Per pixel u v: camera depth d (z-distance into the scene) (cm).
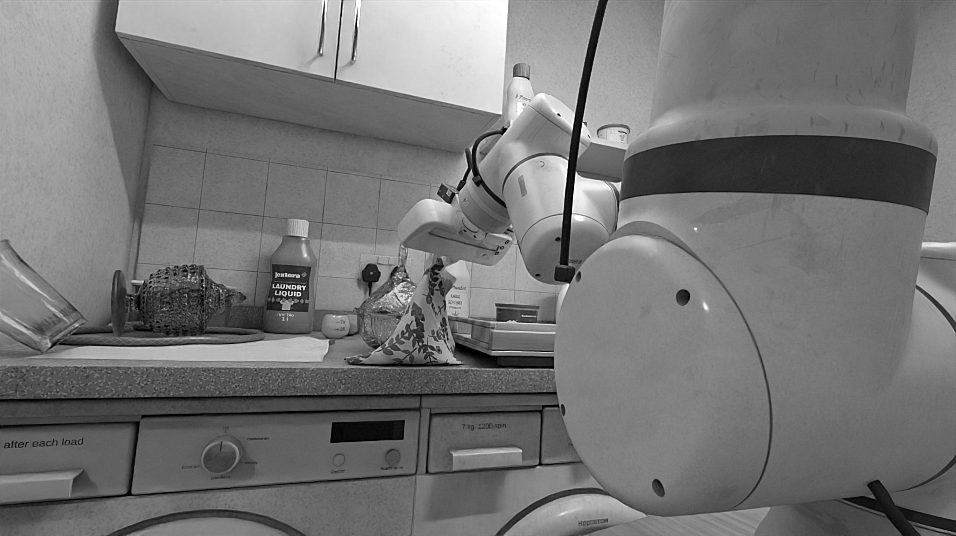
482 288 134.0
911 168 19.7
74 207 80.5
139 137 104.3
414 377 63.9
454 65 102.9
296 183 118.0
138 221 105.9
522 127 55.8
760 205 20.5
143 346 68.9
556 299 142.4
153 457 56.3
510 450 70.4
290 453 61.7
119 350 63.6
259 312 111.9
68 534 53.2
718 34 23.1
